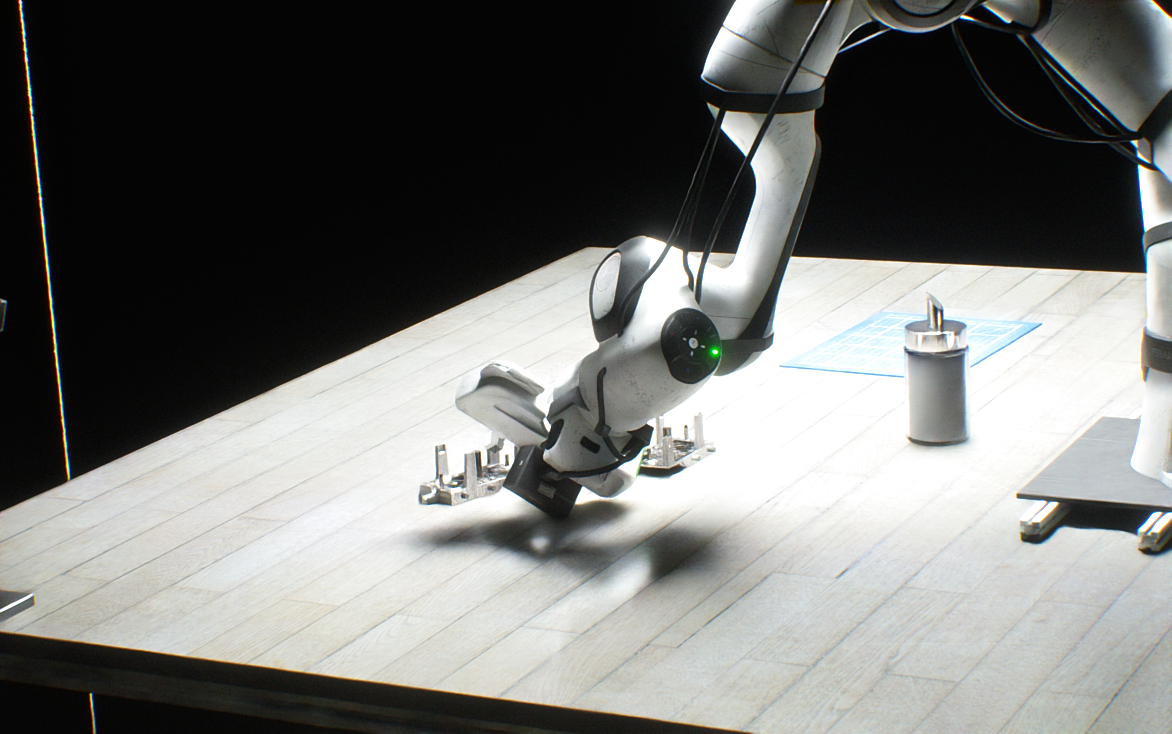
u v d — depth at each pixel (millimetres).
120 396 3731
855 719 2156
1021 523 2572
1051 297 3555
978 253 4702
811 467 2851
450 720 2286
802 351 3345
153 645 2421
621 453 2652
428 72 4403
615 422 2604
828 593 2456
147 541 2727
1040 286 3621
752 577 2512
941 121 4677
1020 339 3343
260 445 3059
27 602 2537
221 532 2743
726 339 2629
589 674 2288
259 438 3088
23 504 2881
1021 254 4665
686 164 4927
